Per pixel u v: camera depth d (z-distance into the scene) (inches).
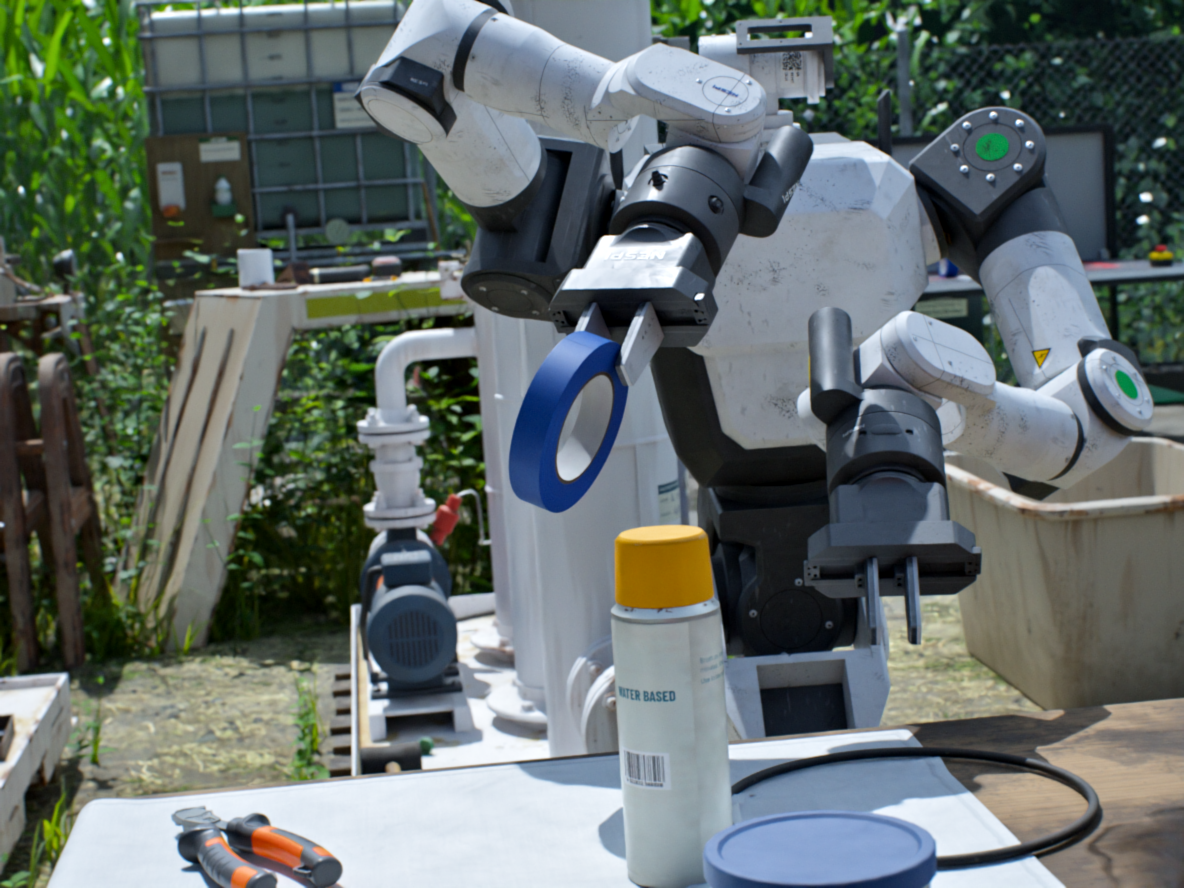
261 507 286.42
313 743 191.40
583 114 64.09
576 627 126.46
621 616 48.67
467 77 65.16
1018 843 50.76
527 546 154.83
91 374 302.22
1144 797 53.78
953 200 75.78
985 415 65.81
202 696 216.09
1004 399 67.20
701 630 48.42
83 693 220.88
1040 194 76.06
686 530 49.21
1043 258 74.41
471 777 59.45
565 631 126.98
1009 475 71.88
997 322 75.36
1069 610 182.79
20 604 232.12
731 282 74.26
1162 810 52.57
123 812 58.09
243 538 259.80
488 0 66.99
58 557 231.99
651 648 48.27
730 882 40.12
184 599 238.91
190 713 209.23
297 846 51.49
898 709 193.32
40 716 176.13
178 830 56.24
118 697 218.05
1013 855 49.53
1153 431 364.87
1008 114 76.76
